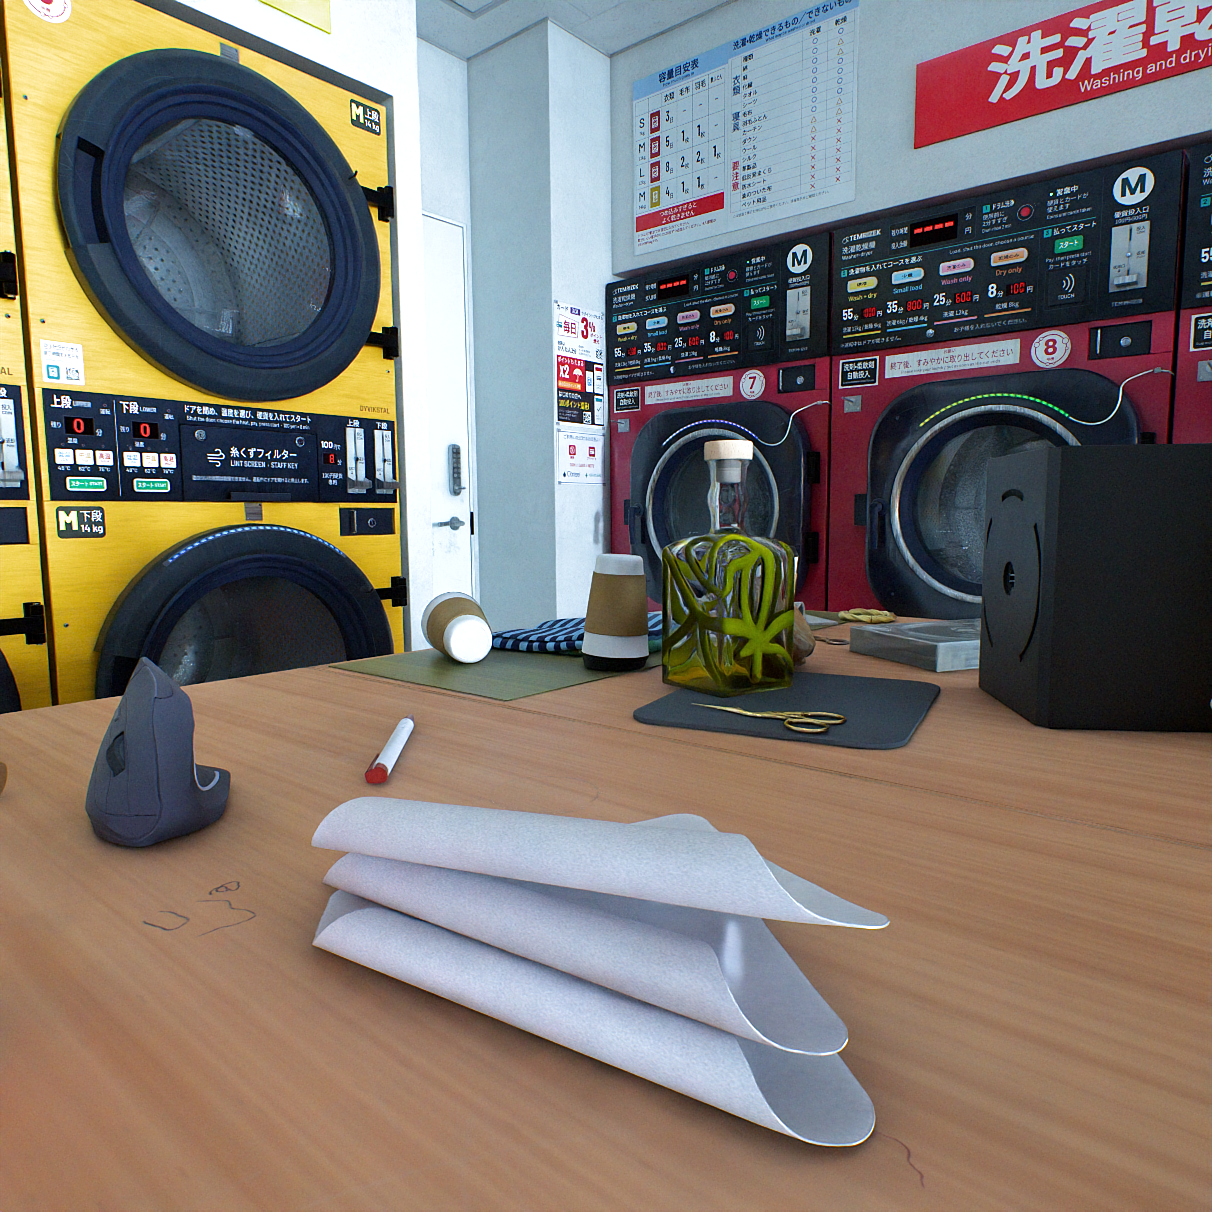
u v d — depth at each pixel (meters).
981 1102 0.215
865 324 2.579
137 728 0.394
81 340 1.672
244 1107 0.215
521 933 0.241
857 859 0.366
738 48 2.811
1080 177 2.186
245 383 1.867
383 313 2.189
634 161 3.117
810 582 2.784
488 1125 0.208
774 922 0.310
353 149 2.095
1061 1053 0.234
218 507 1.898
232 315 2.618
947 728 0.588
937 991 0.265
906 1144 0.201
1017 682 0.627
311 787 0.470
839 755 0.524
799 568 2.734
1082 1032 0.244
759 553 0.676
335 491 2.109
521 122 3.023
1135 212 2.117
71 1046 0.241
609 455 3.293
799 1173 0.192
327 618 2.517
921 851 0.374
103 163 1.629
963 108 2.383
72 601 1.689
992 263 2.332
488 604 3.359
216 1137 0.205
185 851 0.381
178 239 2.496
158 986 0.271
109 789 0.386
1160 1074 0.225
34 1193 0.188
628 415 3.204
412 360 2.260
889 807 0.431
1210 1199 0.184
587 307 3.145
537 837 0.229
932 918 0.313
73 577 1.687
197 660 2.603
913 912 0.317
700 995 0.206
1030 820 0.411
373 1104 0.216
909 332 2.497
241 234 2.453
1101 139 2.185
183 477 1.828
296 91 1.974
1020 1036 0.242
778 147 2.751
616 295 3.175
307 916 0.318
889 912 0.318
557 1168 0.194
